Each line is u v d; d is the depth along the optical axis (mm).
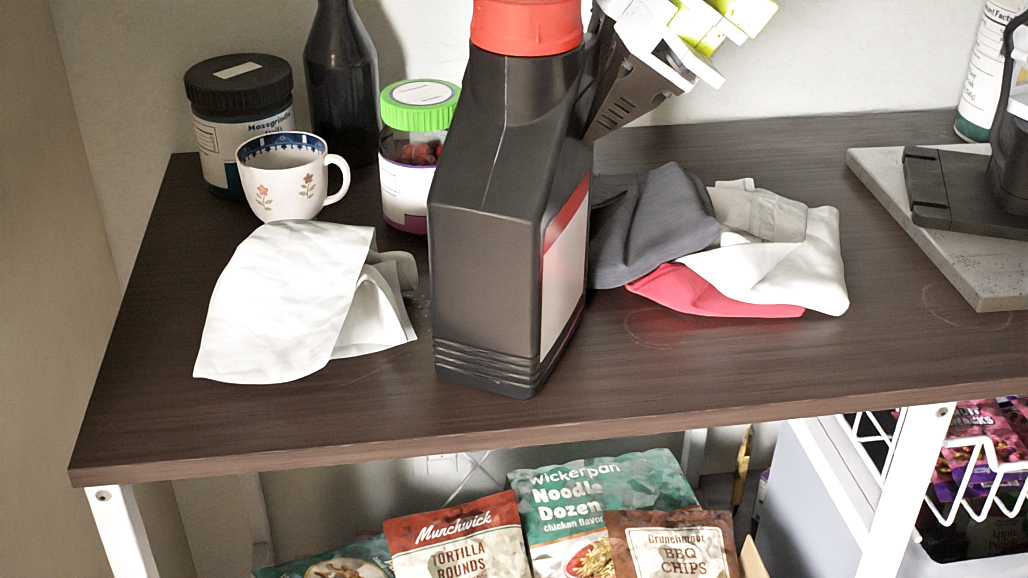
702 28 467
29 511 665
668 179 753
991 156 763
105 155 869
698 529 921
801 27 903
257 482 1051
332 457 543
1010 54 688
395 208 712
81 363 806
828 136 892
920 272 697
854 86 946
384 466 1129
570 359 607
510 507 934
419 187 695
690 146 870
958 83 962
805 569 946
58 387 745
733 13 464
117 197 893
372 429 551
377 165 832
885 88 953
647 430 569
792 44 912
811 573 935
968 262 679
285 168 755
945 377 595
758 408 573
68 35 805
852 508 722
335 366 599
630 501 969
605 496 977
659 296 646
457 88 699
